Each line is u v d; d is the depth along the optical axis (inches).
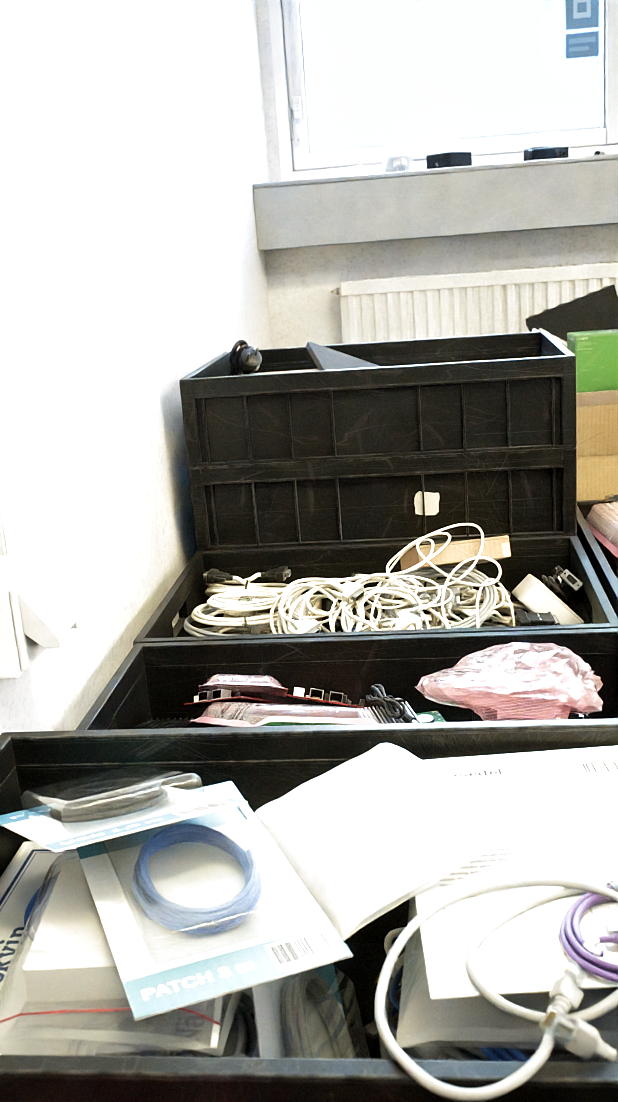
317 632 54.44
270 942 25.76
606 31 111.45
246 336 98.98
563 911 26.18
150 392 64.49
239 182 98.65
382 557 66.95
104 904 27.62
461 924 26.01
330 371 64.68
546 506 66.01
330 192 105.32
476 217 104.59
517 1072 20.48
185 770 36.68
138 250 63.13
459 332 108.60
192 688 53.29
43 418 46.63
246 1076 21.27
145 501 62.39
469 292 107.40
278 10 113.46
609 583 56.93
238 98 100.00
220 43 92.05
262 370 80.35
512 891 27.18
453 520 66.85
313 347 74.90
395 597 64.32
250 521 68.21
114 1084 21.67
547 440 64.87
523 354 78.10
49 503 46.93
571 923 25.18
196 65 81.75
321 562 67.44
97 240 55.34
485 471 65.78
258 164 110.48
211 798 30.22
